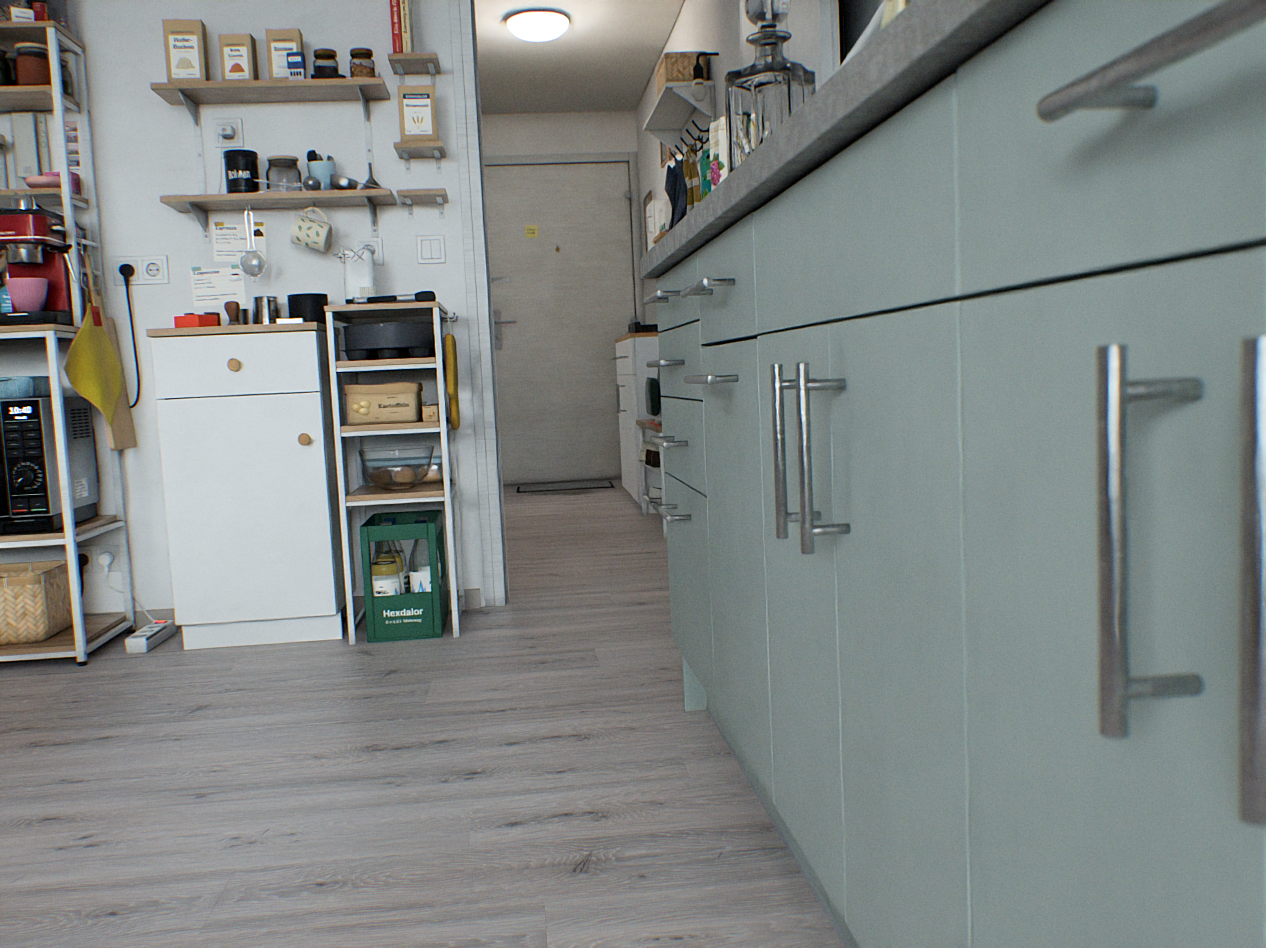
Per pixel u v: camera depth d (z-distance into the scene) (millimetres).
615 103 6852
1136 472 520
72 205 2967
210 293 3230
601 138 7070
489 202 7038
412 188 3115
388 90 3232
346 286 3109
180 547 2916
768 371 1261
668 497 2177
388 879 1552
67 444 2967
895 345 838
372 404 2944
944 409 749
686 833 1659
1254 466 372
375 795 1872
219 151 3200
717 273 1535
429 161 3262
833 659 1058
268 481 2924
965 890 760
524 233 7077
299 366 2906
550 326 7146
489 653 2808
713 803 1769
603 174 7095
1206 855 483
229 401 2896
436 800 1837
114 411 3070
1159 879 520
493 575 3376
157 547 3279
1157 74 486
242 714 2379
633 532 4823
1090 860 585
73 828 1791
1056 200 581
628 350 5493
